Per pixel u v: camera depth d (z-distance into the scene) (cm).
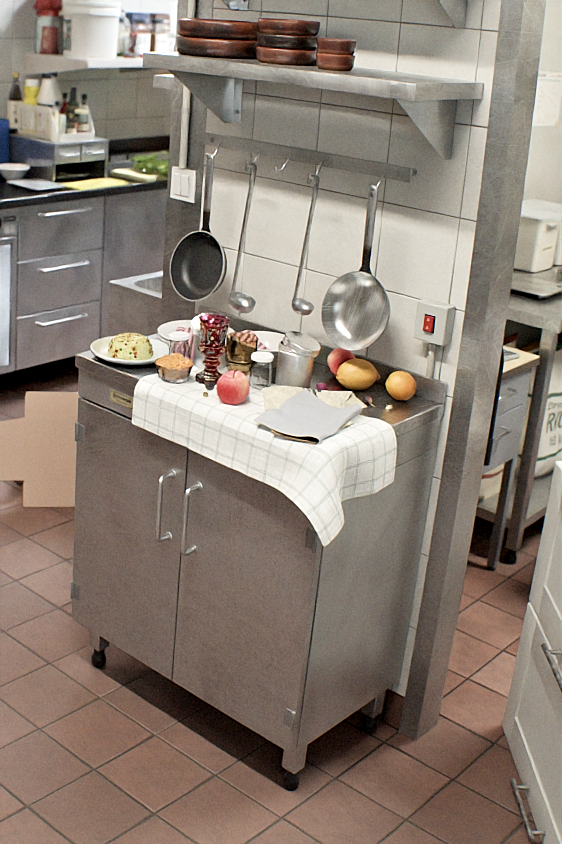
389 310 243.6
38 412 379.8
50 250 476.6
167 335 276.9
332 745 269.9
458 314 243.5
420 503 254.5
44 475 387.5
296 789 253.6
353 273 250.5
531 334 460.8
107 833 237.0
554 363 393.2
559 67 421.9
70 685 290.4
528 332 458.1
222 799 249.4
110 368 263.0
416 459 247.6
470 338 242.1
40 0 497.1
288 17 262.4
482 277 237.3
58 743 267.1
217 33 250.2
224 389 240.5
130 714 279.5
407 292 252.3
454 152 236.9
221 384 240.8
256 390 251.9
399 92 213.4
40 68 504.8
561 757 231.4
